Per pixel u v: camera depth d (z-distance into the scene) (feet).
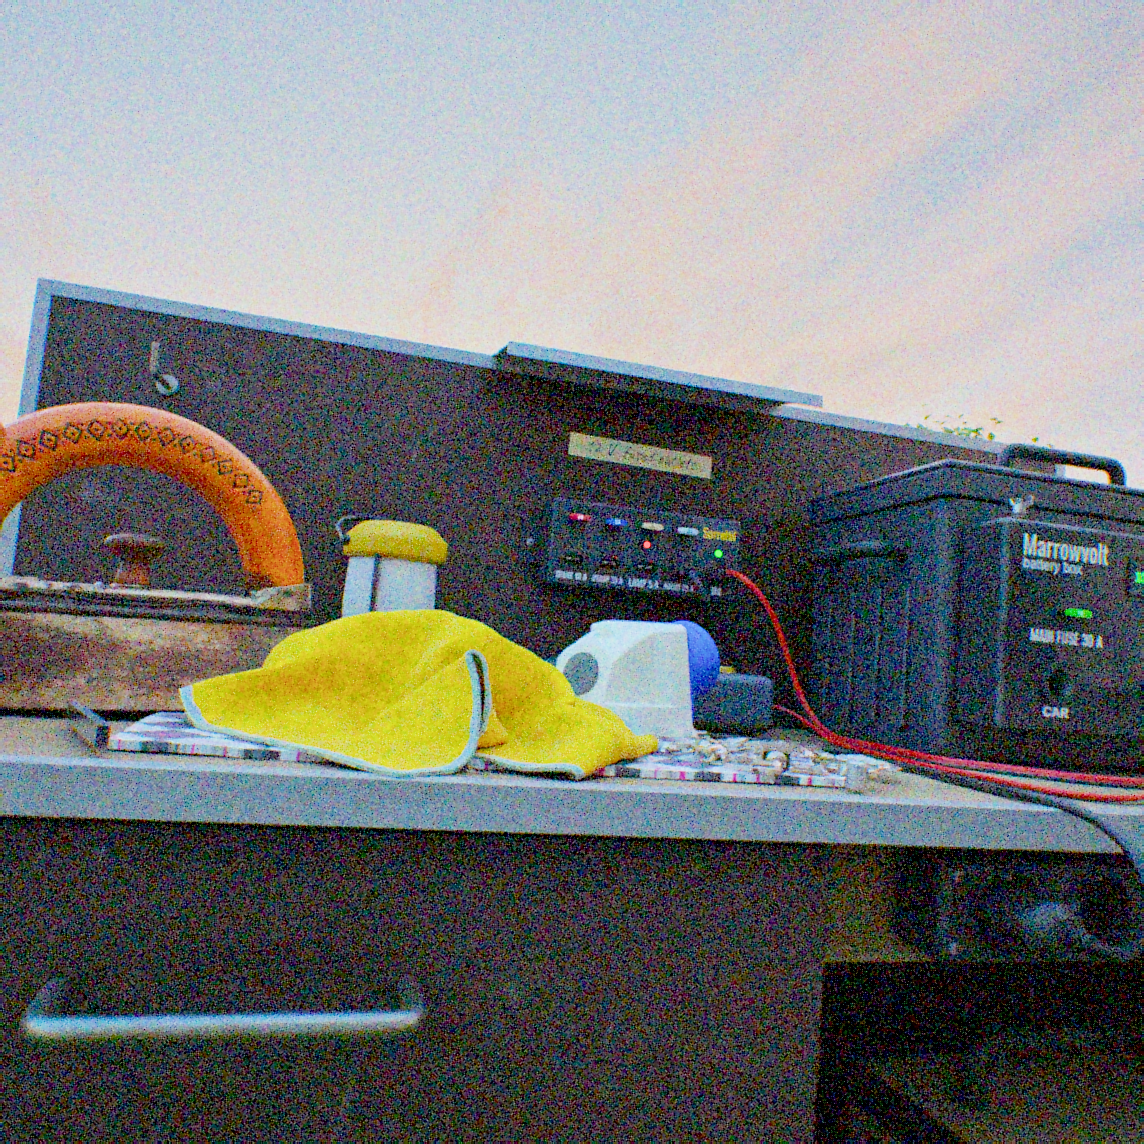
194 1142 1.138
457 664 1.433
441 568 2.482
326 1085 1.183
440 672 1.486
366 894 1.212
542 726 1.510
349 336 2.739
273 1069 1.168
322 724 1.493
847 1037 3.044
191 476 1.861
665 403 3.004
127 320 2.580
